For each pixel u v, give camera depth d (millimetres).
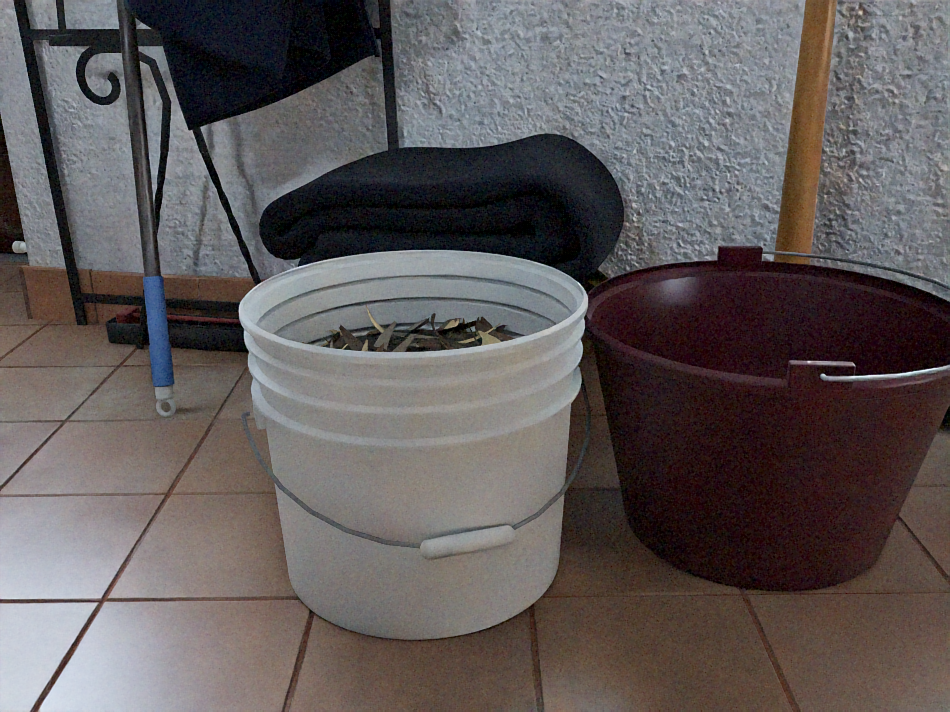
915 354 957
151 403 1296
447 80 1359
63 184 1551
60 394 1330
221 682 764
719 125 1302
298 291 918
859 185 1292
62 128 1515
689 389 788
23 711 735
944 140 1250
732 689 750
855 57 1237
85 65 1349
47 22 1456
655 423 836
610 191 1208
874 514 840
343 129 1417
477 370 719
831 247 1329
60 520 1006
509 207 1074
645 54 1290
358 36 1262
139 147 1198
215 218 1515
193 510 1023
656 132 1323
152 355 1230
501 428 747
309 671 775
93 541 966
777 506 814
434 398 718
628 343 1037
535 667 780
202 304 1548
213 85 1223
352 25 1258
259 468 1113
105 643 812
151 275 1219
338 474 757
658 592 873
